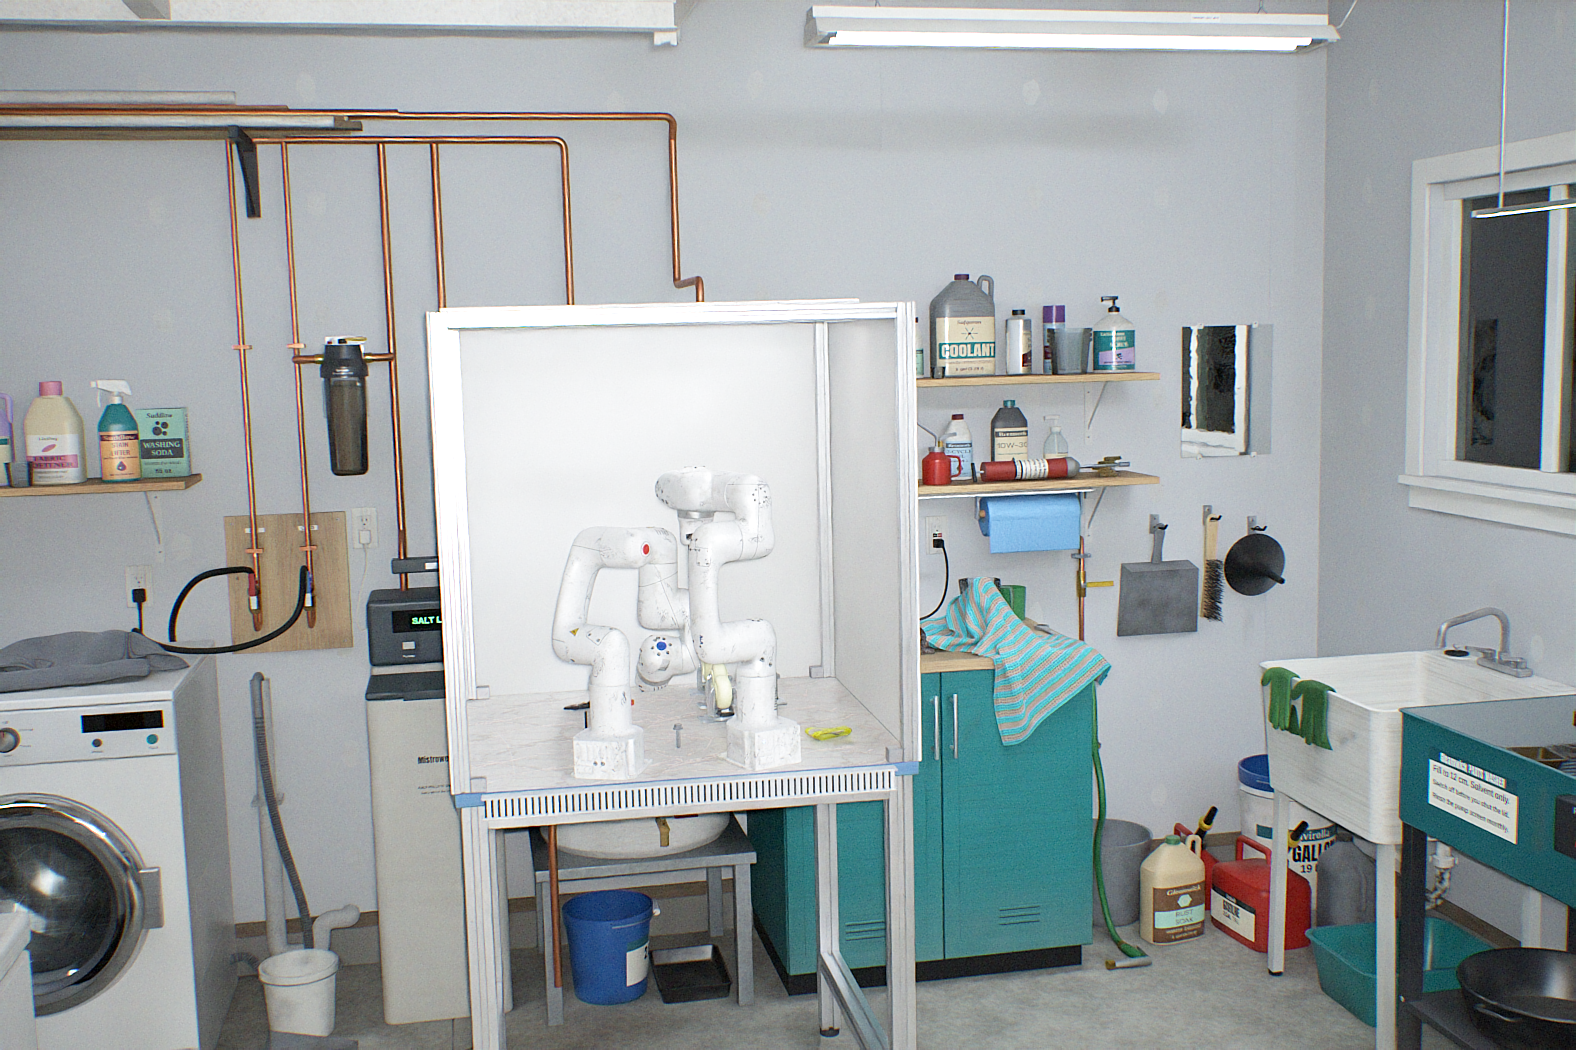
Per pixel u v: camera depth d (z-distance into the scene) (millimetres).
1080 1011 4128
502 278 4428
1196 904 4576
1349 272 4776
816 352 3832
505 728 3497
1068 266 4753
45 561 4274
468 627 3764
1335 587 4940
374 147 4319
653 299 4518
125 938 3653
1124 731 4966
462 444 3711
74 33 4138
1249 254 4865
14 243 4166
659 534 3181
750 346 3832
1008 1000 4207
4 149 4135
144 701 3650
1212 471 4924
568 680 3850
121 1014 3718
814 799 3133
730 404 3840
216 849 4140
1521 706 3682
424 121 4338
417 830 4096
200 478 4305
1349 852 4543
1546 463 4020
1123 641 4930
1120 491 4870
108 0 2430
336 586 4416
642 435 3812
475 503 3761
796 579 3920
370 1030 4117
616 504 3820
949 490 4499
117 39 4160
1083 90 4700
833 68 4544
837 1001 3786
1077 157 4720
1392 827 3742
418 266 4379
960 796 4234
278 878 4437
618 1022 4130
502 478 3766
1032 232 4719
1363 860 4520
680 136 4480
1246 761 4974
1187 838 4609
